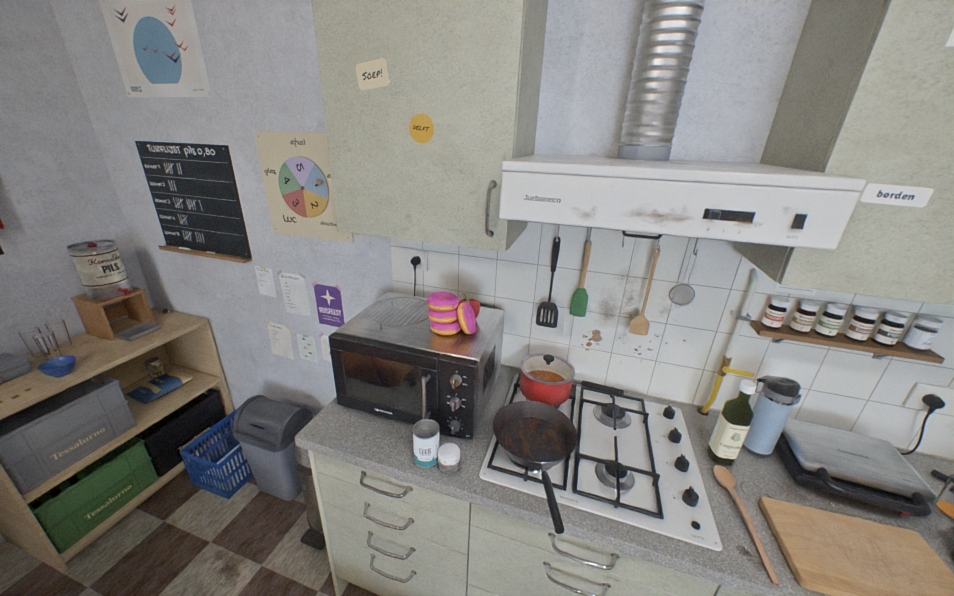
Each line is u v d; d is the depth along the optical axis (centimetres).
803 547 83.4
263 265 174.0
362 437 112.5
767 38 91.0
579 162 76.9
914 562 81.0
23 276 161.6
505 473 101.0
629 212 70.8
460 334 115.8
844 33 71.8
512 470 102.0
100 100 168.6
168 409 188.6
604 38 101.3
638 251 118.0
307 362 189.3
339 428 115.6
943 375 104.3
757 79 94.4
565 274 128.4
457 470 102.0
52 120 162.9
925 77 62.8
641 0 95.9
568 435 106.5
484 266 137.1
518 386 130.9
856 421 115.9
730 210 65.4
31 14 152.5
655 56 84.4
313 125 139.0
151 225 188.9
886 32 62.4
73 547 159.7
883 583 76.9
